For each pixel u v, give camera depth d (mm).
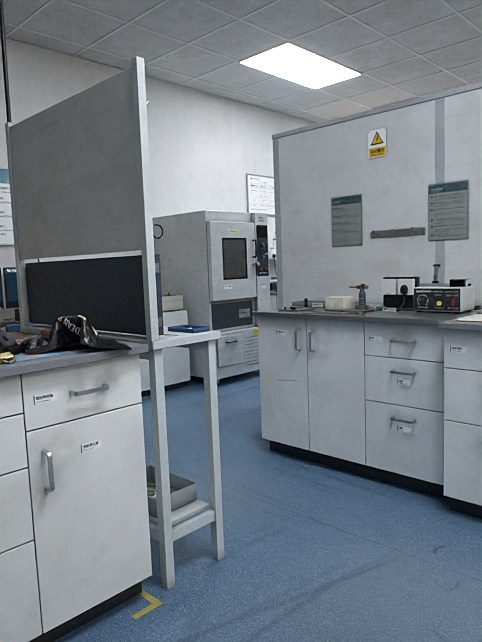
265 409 3130
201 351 5010
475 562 1954
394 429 2557
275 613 1714
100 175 1874
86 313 2081
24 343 1605
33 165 2211
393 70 5335
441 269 2944
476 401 2173
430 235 2965
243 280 5111
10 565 1442
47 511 1513
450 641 1555
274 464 2994
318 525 2280
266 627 1649
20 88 4350
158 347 1766
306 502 2504
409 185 3025
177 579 1923
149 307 1742
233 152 6140
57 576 1544
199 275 4923
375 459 2647
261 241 5268
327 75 5370
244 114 6242
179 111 5547
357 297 3333
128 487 1710
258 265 5252
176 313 4866
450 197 2868
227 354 4973
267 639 1596
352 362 2683
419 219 3004
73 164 1991
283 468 2931
